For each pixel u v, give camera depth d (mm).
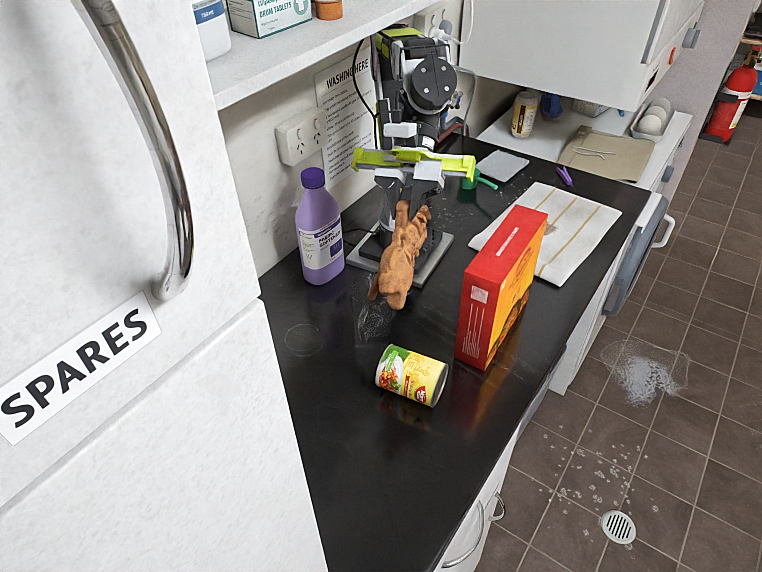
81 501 191
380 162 806
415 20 1245
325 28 740
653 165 1536
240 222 204
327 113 1117
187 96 163
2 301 140
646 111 1674
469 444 843
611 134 1653
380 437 855
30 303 147
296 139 1020
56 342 158
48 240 144
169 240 151
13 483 165
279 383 274
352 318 1047
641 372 2043
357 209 1316
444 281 1120
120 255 165
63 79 132
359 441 850
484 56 1437
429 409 891
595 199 1330
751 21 3572
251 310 232
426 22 1238
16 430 158
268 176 1046
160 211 171
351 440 851
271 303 1081
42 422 165
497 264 835
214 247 197
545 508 1668
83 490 190
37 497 175
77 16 129
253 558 330
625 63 1246
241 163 972
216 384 231
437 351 982
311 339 1009
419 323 1034
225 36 662
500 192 1359
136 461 207
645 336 2175
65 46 129
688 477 1734
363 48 1136
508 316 955
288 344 1001
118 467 200
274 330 1027
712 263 2497
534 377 936
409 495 784
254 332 239
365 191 1371
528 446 1824
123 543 220
